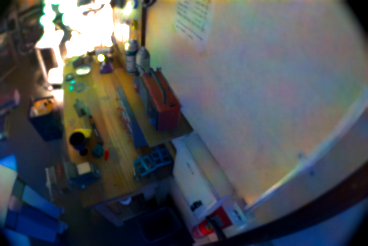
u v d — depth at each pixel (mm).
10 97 2099
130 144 1083
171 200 1590
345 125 207
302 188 344
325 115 260
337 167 251
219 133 606
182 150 717
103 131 1117
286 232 393
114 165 988
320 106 266
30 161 1760
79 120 1145
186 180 787
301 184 346
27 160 1757
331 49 207
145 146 1087
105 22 2066
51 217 1106
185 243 1506
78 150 917
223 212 738
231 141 559
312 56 249
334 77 221
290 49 286
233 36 408
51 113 1694
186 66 658
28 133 1994
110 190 895
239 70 435
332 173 263
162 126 696
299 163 327
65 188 784
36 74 2780
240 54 412
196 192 725
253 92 418
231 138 555
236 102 485
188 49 608
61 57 3151
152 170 990
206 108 631
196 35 536
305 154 324
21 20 3895
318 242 393
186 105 757
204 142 717
